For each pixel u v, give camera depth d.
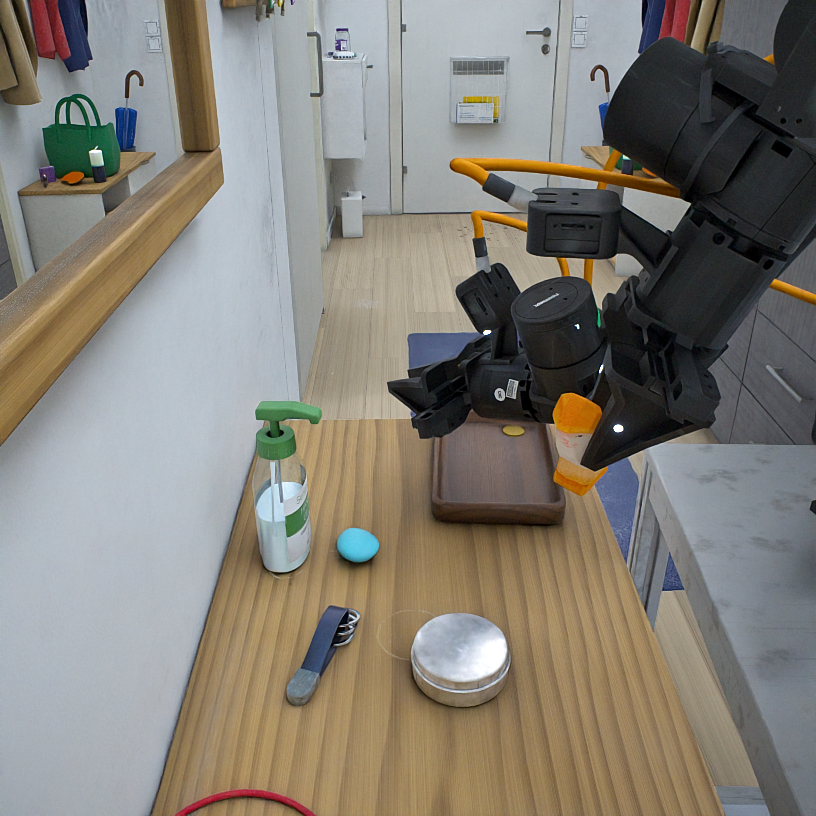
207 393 0.674
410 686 0.574
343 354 3.101
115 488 0.450
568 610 0.643
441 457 0.839
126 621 0.463
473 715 0.551
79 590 0.396
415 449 0.870
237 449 0.796
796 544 0.790
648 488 0.955
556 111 4.710
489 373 0.658
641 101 0.394
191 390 0.621
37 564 0.350
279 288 1.099
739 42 2.141
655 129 0.394
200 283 0.654
